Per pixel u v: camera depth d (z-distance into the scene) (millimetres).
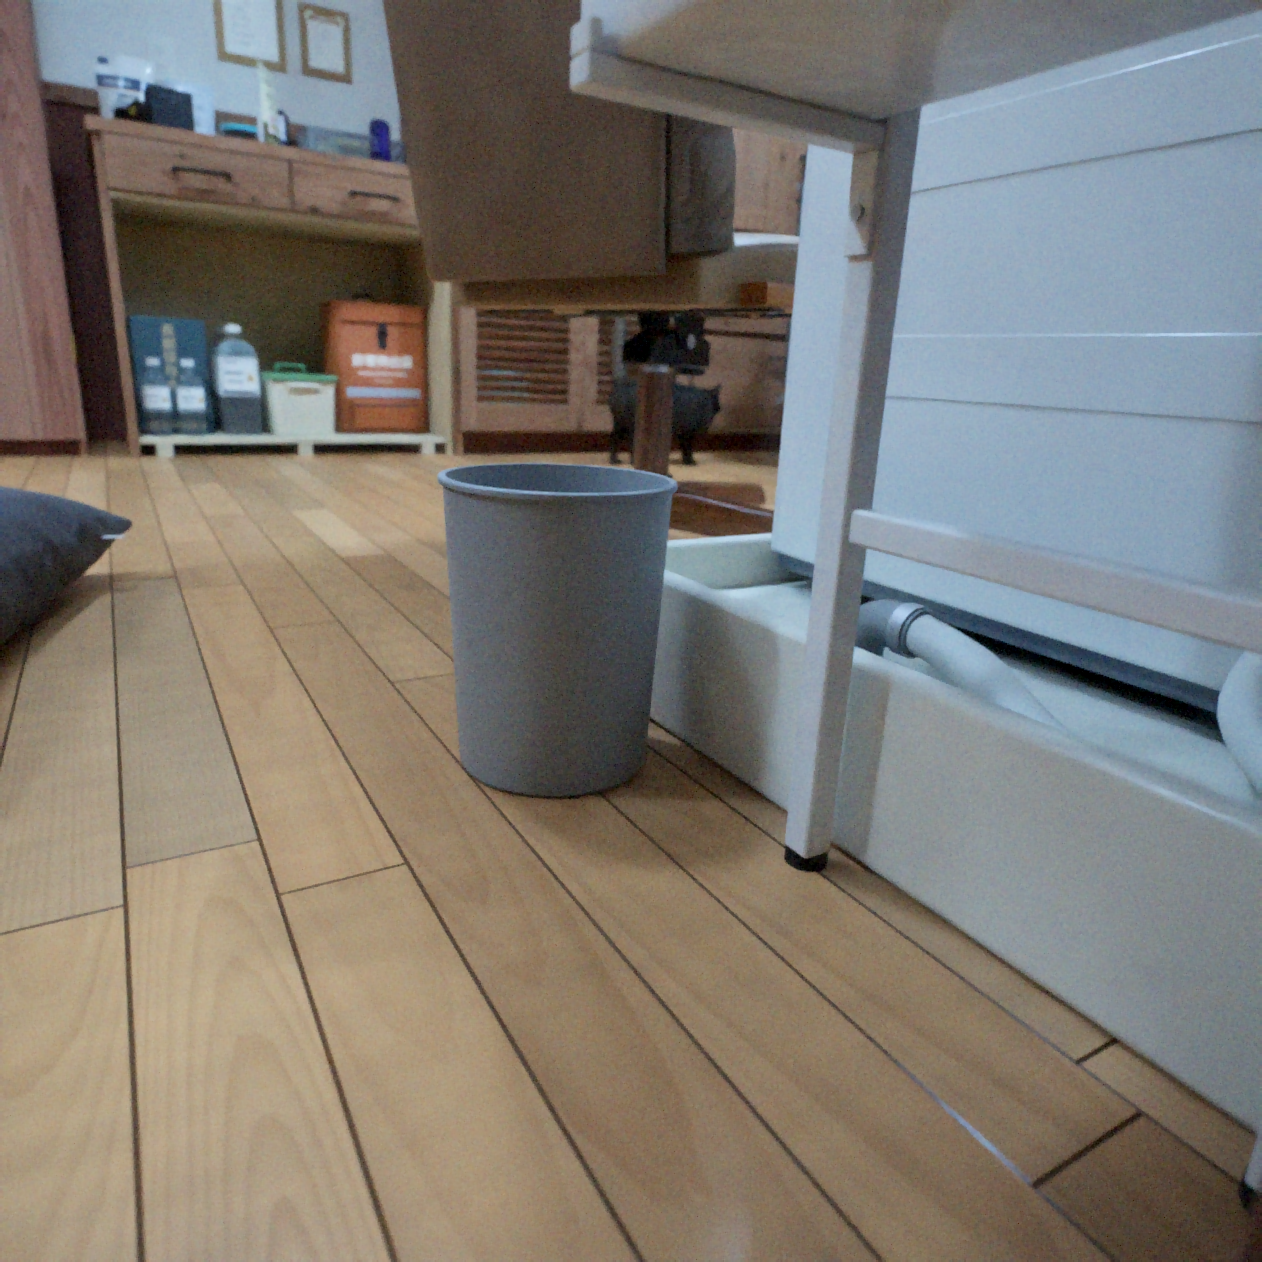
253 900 491
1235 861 358
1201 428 536
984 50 327
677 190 928
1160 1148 359
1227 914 363
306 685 810
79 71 2467
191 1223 309
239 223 2523
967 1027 420
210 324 2769
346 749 683
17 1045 383
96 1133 342
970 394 675
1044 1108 375
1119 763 401
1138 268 558
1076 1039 416
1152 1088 389
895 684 509
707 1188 331
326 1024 403
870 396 465
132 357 2447
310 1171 331
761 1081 383
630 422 2655
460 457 2724
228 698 771
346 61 2787
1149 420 562
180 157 2202
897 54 335
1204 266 524
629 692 622
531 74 961
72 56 2450
